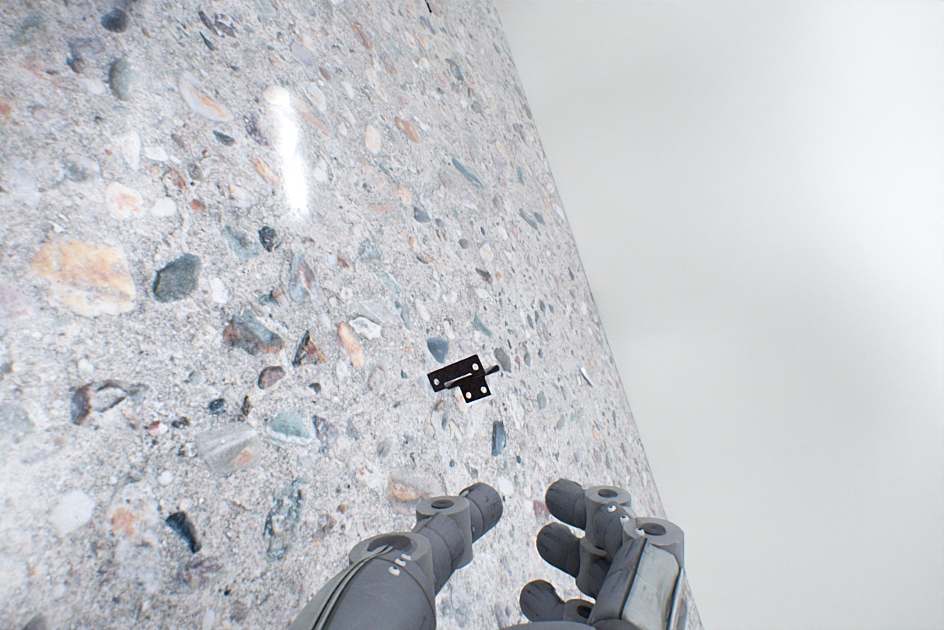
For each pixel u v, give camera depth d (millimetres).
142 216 278
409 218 491
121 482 225
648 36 855
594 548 189
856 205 671
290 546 276
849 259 668
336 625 100
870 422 637
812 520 656
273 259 339
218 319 291
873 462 630
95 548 210
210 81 352
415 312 444
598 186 871
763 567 679
